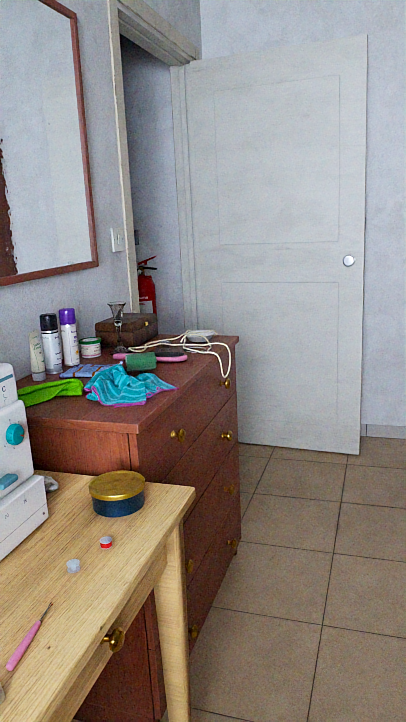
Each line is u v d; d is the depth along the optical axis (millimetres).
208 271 2977
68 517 999
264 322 2928
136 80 3060
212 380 1673
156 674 1310
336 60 2490
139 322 1831
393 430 3115
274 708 1444
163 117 3068
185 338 1827
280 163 2693
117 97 1989
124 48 3035
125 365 1599
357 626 1720
